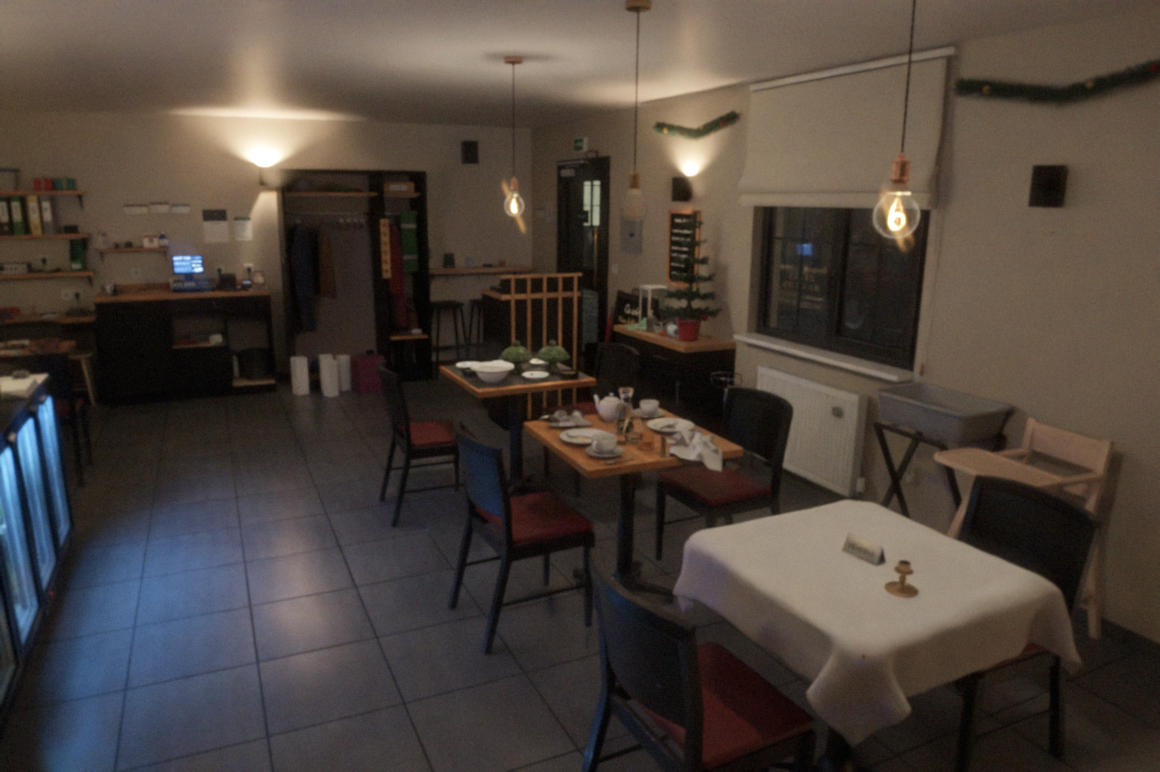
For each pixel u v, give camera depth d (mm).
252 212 7183
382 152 7567
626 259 6580
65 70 4383
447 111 6631
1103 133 2984
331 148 7358
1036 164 3253
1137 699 2725
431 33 3528
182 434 5816
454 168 7903
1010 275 3418
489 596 3478
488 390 4108
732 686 2074
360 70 4534
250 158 7075
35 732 2503
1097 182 3027
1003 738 2536
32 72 4420
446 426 4436
